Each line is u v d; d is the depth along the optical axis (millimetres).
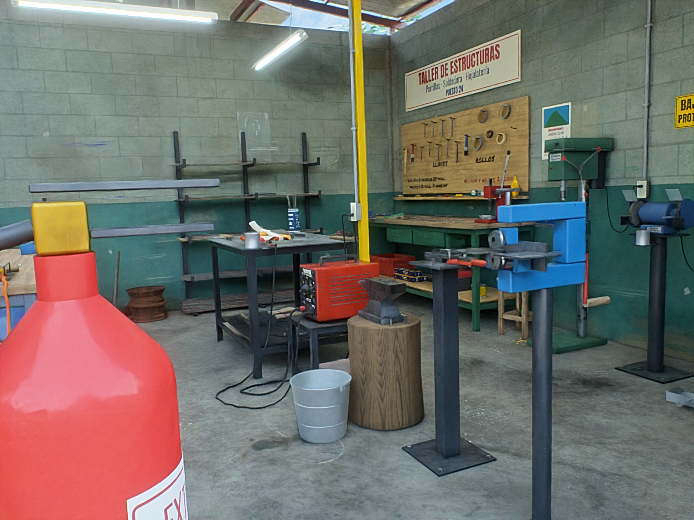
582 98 4340
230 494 2295
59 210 316
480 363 3862
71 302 319
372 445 2686
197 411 3193
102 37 5522
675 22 3633
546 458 1802
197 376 3814
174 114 5870
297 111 6422
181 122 5907
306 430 2737
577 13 4314
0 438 288
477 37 5375
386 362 2808
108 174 5662
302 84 6416
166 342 4739
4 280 2249
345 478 2387
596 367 3688
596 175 4092
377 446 2673
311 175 6566
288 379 3646
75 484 293
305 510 2159
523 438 2699
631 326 4124
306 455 2609
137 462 311
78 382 295
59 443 288
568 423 2848
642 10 3831
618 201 4131
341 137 6678
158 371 330
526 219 1672
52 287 317
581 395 3215
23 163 5345
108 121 5616
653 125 3831
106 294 5761
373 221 6104
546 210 1702
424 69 6190
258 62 5252
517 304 4677
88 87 5513
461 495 2222
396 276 6057
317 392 2665
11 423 286
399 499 2210
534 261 1637
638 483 2261
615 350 4041
